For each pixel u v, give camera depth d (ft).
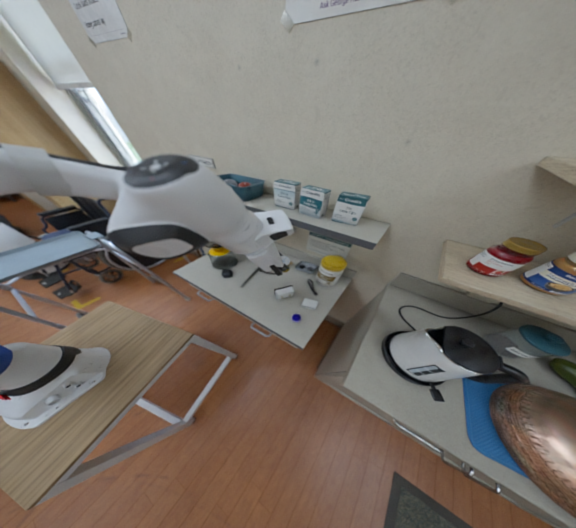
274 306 2.432
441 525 2.459
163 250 0.734
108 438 2.991
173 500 2.541
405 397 1.501
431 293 2.271
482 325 2.069
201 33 1.513
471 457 1.245
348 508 2.544
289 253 3.308
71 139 4.734
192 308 5.025
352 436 3.123
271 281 2.796
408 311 2.182
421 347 1.375
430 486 2.726
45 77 3.697
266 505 2.538
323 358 3.951
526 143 1.084
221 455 2.891
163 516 2.438
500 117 1.062
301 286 2.738
